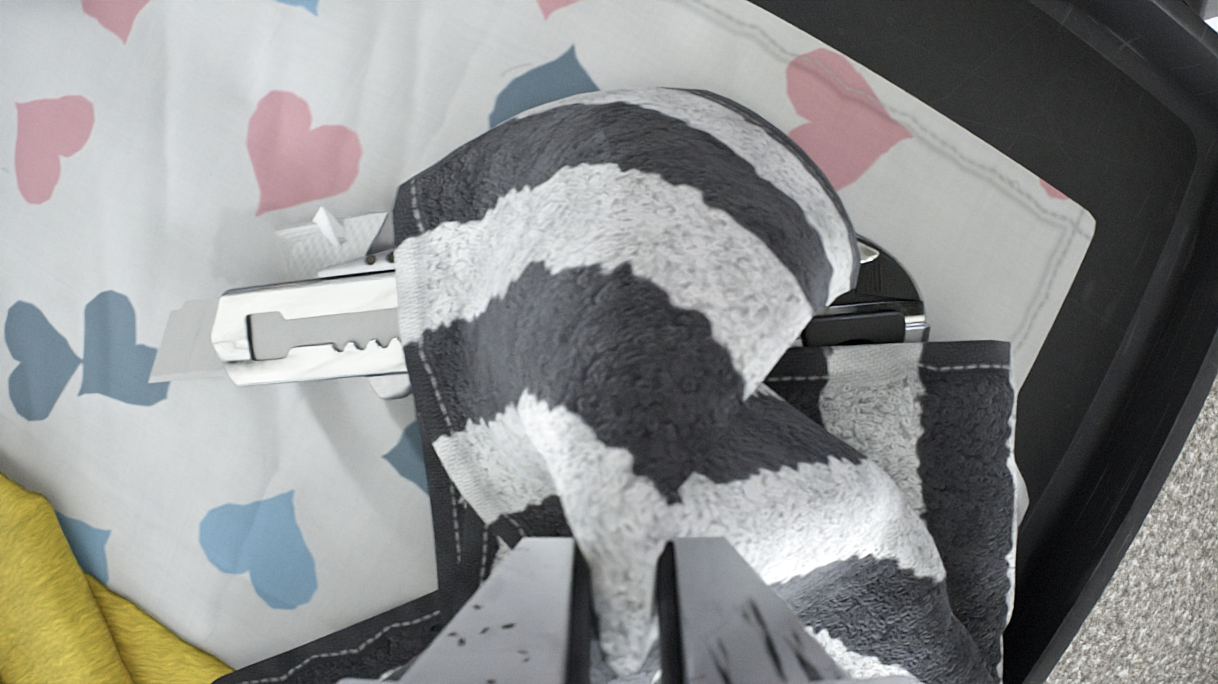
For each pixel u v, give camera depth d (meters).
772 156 0.156
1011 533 0.172
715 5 0.187
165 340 0.187
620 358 0.108
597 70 0.188
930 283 0.194
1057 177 0.192
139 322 0.195
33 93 0.187
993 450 0.171
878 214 0.192
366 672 0.199
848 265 0.157
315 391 0.196
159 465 0.199
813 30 0.188
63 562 0.193
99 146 0.189
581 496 0.101
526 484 0.174
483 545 0.190
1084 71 0.189
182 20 0.186
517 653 0.085
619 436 0.103
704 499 0.118
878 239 0.193
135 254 0.193
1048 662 0.176
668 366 0.107
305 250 0.188
